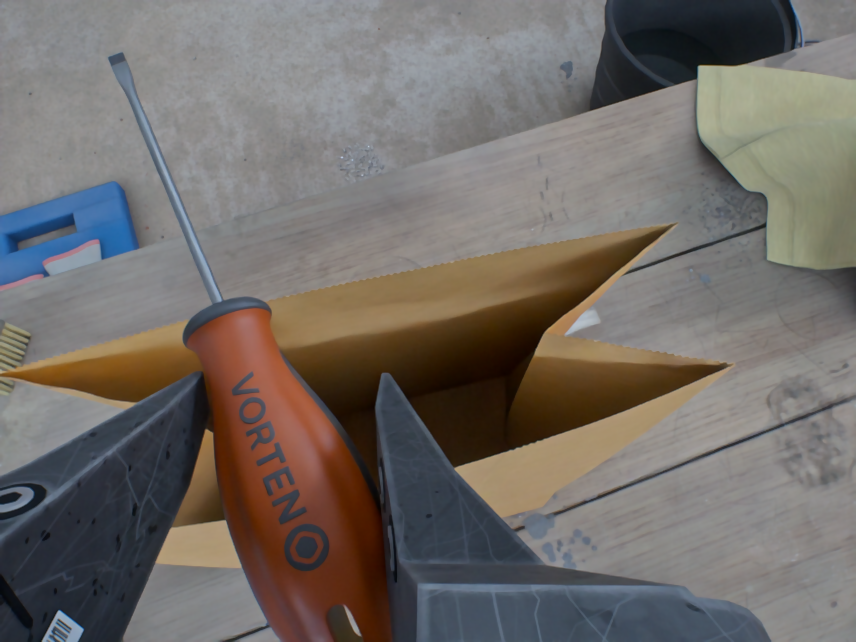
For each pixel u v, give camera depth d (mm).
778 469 489
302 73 1213
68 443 96
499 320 273
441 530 76
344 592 102
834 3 1298
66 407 491
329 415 119
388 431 101
